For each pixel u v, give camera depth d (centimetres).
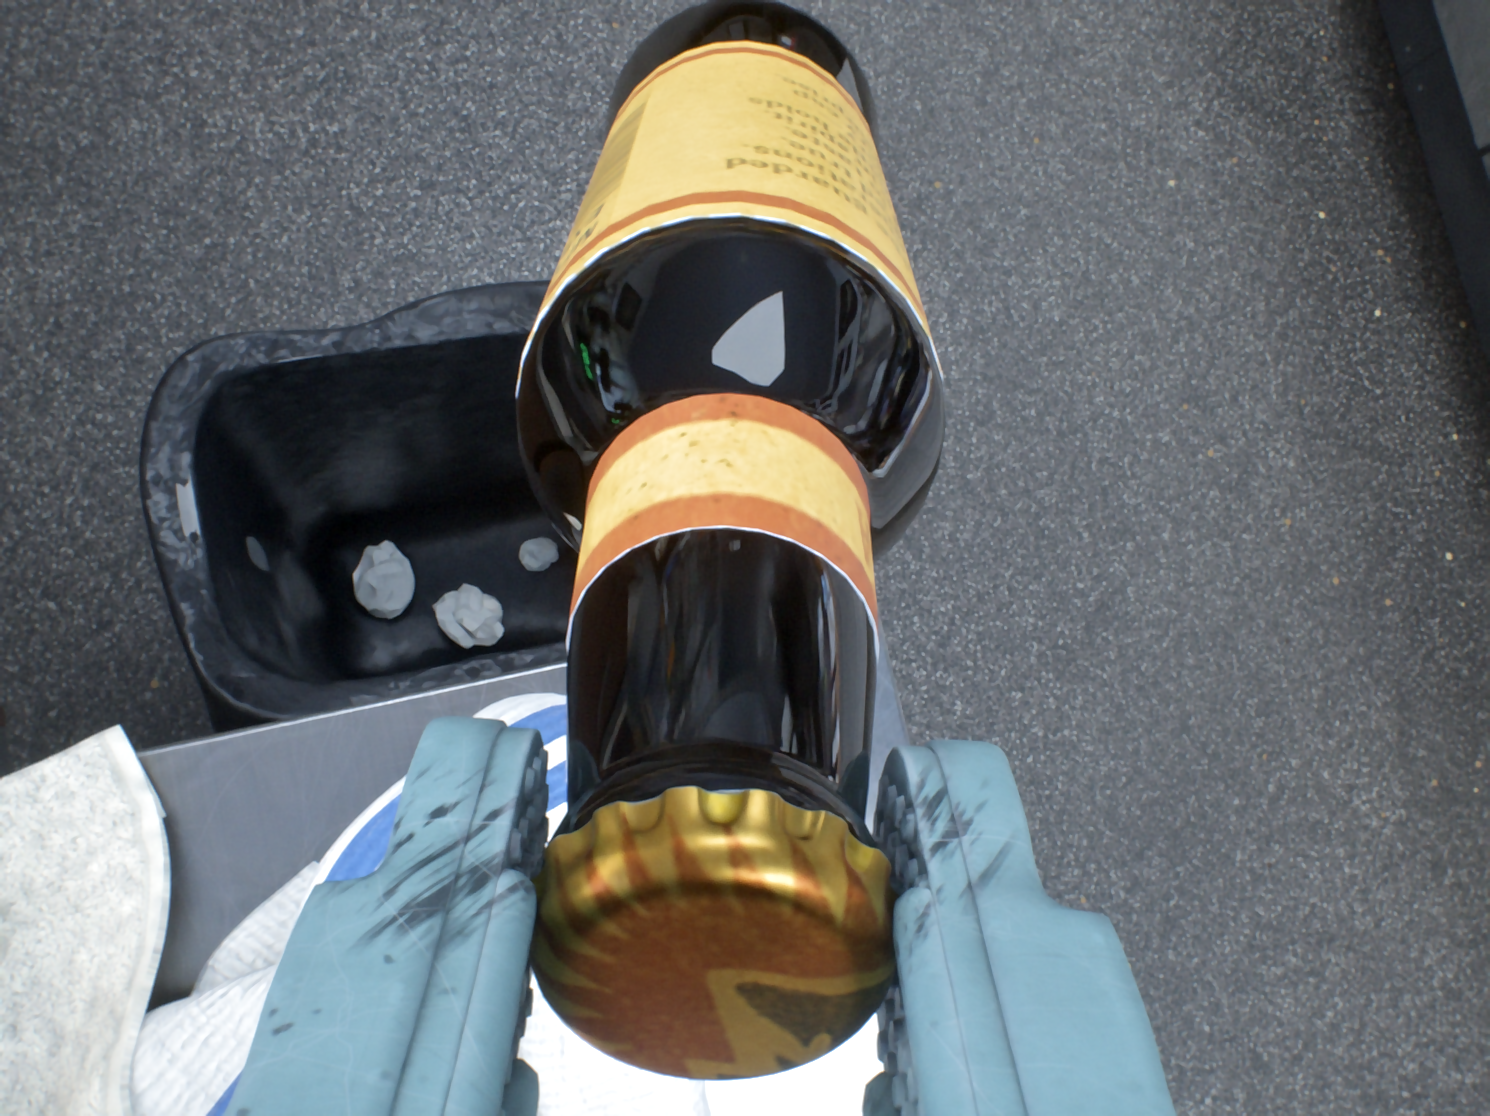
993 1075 8.3
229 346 88.5
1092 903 147.7
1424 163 175.4
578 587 13.2
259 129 142.9
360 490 123.5
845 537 13.3
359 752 50.5
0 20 139.0
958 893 9.9
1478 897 158.1
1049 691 151.0
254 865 49.0
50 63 139.3
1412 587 163.6
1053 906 9.8
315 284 141.2
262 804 49.4
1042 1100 8.1
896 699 55.4
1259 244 167.6
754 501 12.8
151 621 131.9
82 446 133.4
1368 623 161.4
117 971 46.0
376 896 9.3
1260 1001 149.9
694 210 15.9
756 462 13.4
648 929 9.5
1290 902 152.8
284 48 145.0
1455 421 169.3
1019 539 153.5
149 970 45.0
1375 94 175.6
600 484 14.5
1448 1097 152.8
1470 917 157.4
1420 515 165.7
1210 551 158.5
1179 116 168.4
